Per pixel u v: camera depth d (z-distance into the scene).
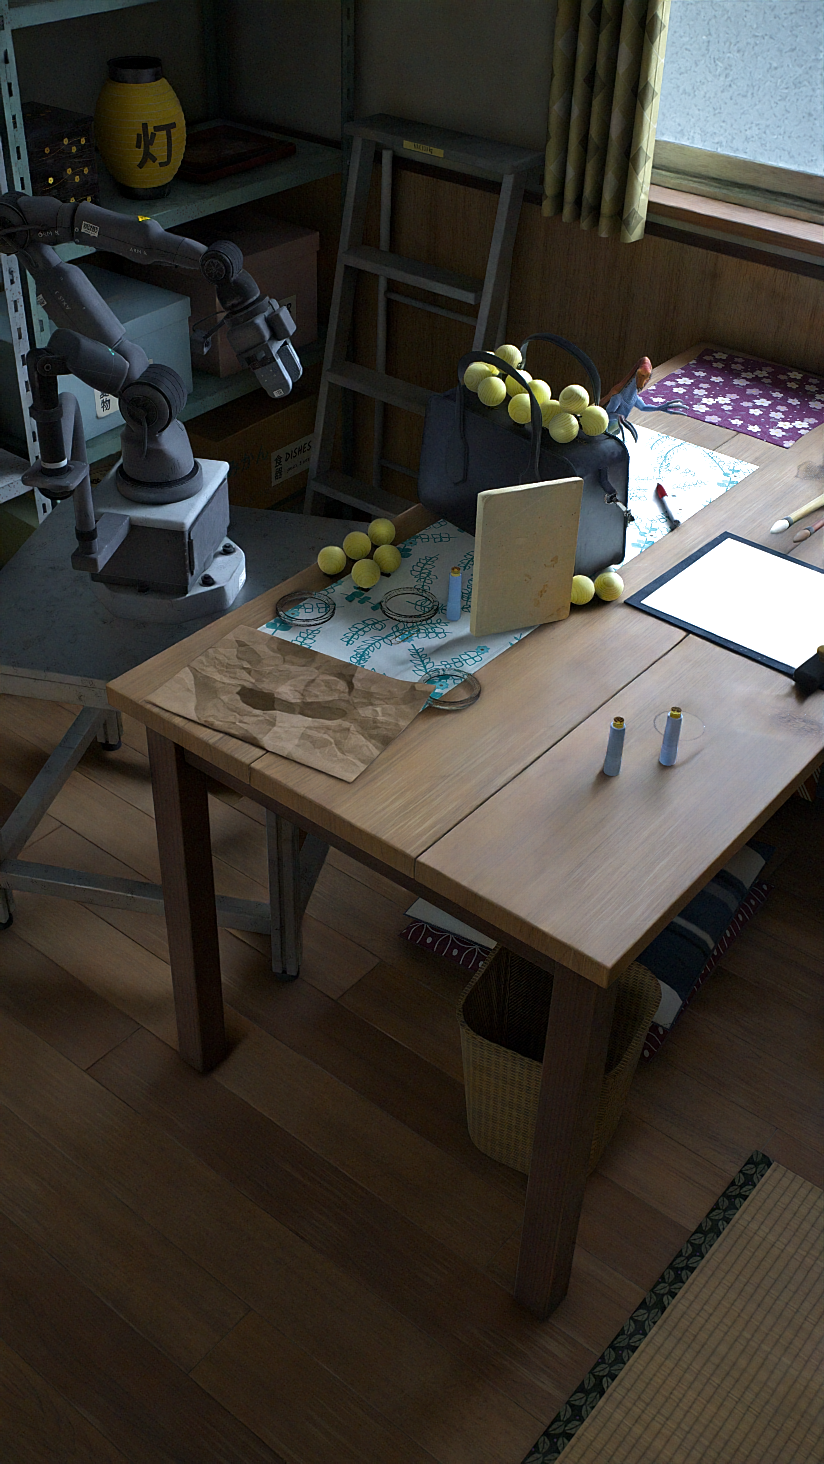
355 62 2.994
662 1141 2.151
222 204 2.836
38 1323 1.899
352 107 3.009
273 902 2.279
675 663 1.879
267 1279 1.957
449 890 1.555
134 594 2.186
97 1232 2.008
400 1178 2.090
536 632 1.931
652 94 2.536
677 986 2.248
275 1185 2.076
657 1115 2.189
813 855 2.669
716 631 1.935
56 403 1.589
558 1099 1.661
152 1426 1.793
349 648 1.888
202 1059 2.211
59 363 1.562
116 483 2.174
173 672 1.838
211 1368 1.855
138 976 2.391
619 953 1.462
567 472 1.915
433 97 2.912
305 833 2.684
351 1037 2.297
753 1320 1.920
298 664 1.854
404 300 3.138
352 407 3.417
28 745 2.877
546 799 1.653
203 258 1.939
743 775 1.697
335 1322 1.909
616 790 1.669
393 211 3.107
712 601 1.995
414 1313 1.922
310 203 3.246
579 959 1.468
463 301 3.098
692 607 1.982
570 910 1.510
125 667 2.111
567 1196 1.755
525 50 2.733
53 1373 1.845
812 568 2.075
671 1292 1.949
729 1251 2.002
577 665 1.871
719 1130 2.169
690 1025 2.332
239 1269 1.968
